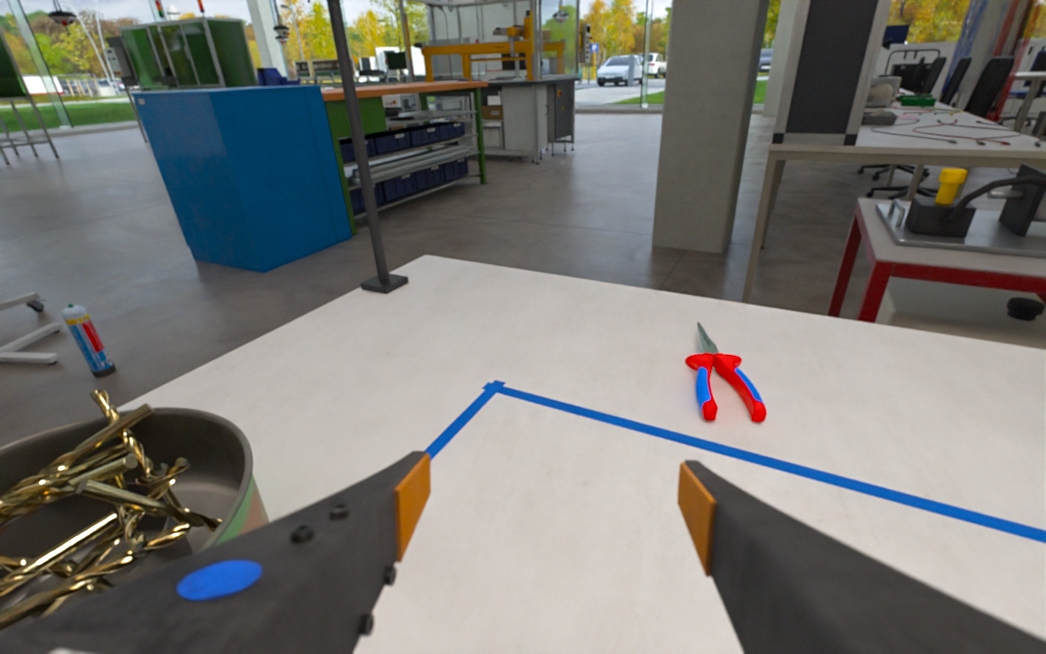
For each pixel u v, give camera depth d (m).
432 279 0.915
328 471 0.481
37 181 6.249
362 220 4.073
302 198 3.197
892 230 1.037
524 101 5.937
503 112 6.112
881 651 0.056
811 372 0.604
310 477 0.475
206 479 0.462
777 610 0.072
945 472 0.454
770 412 0.539
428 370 0.638
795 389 0.575
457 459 0.490
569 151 6.980
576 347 0.677
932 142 1.912
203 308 2.614
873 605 0.064
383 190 4.049
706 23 2.619
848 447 0.487
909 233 1.014
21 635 0.055
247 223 2.903
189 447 0.446
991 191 1.004
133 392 1.929
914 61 8.993
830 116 1.903
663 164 3.020
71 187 5.808
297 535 0.078
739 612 0.087
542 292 0.846
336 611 0.077
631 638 0.332
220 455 0.440
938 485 0.440
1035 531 0.395
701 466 0.121
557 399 0.573
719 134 2.817
